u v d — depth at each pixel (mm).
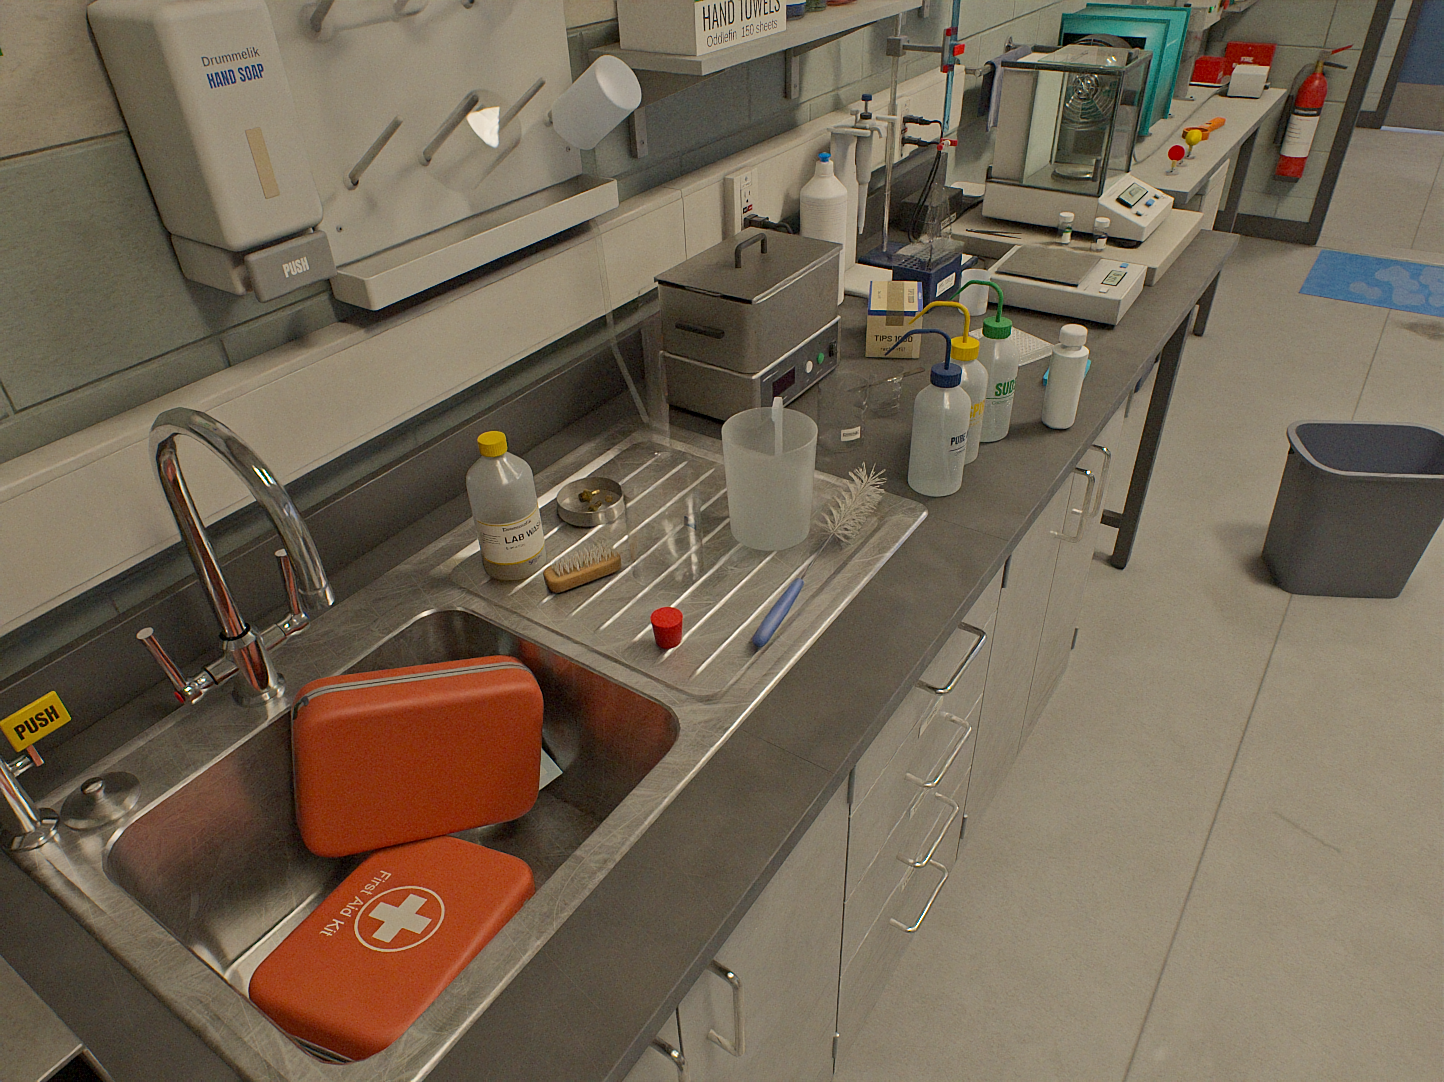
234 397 1011
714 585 1181
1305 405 3323
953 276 1841
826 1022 1343
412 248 1175
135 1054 736
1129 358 1632
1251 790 2019
